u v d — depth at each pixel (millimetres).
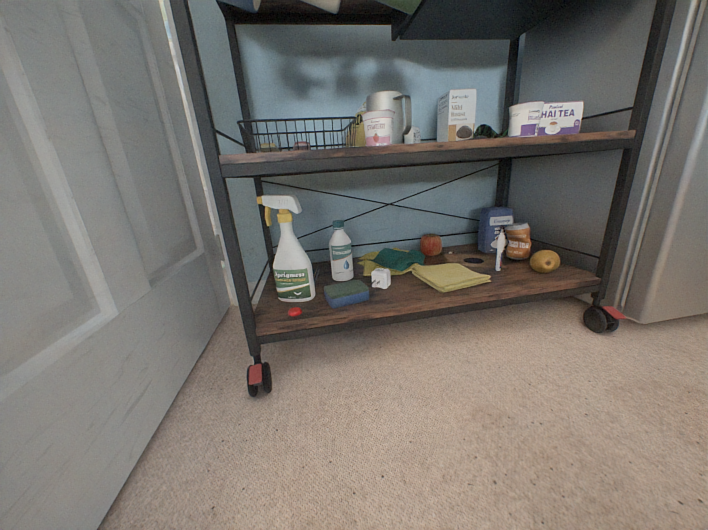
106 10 494
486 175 1006
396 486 383
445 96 764
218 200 460
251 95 806
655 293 607
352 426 480
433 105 901
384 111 523
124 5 562
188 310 656
